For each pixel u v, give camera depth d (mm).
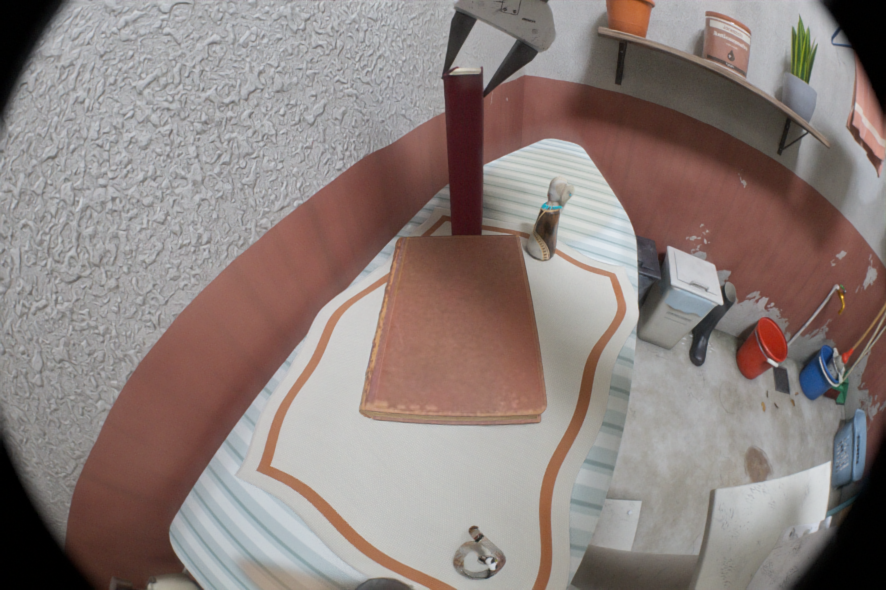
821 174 365
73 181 70
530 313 279
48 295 61
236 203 220
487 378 236
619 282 339
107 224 109
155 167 136
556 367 272
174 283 179
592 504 175
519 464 210
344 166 334
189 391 203
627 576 249
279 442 226
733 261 896
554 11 676
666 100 700
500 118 799
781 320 834
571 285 344
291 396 262
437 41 396
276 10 161
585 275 355
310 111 256
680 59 545
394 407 223
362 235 410
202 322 213
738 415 795
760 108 463
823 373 522
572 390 253
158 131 127
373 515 184
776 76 327
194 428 208
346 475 209
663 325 1054
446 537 169
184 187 166
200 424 216
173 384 185
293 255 304
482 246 353
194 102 144
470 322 278
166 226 161
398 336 272
